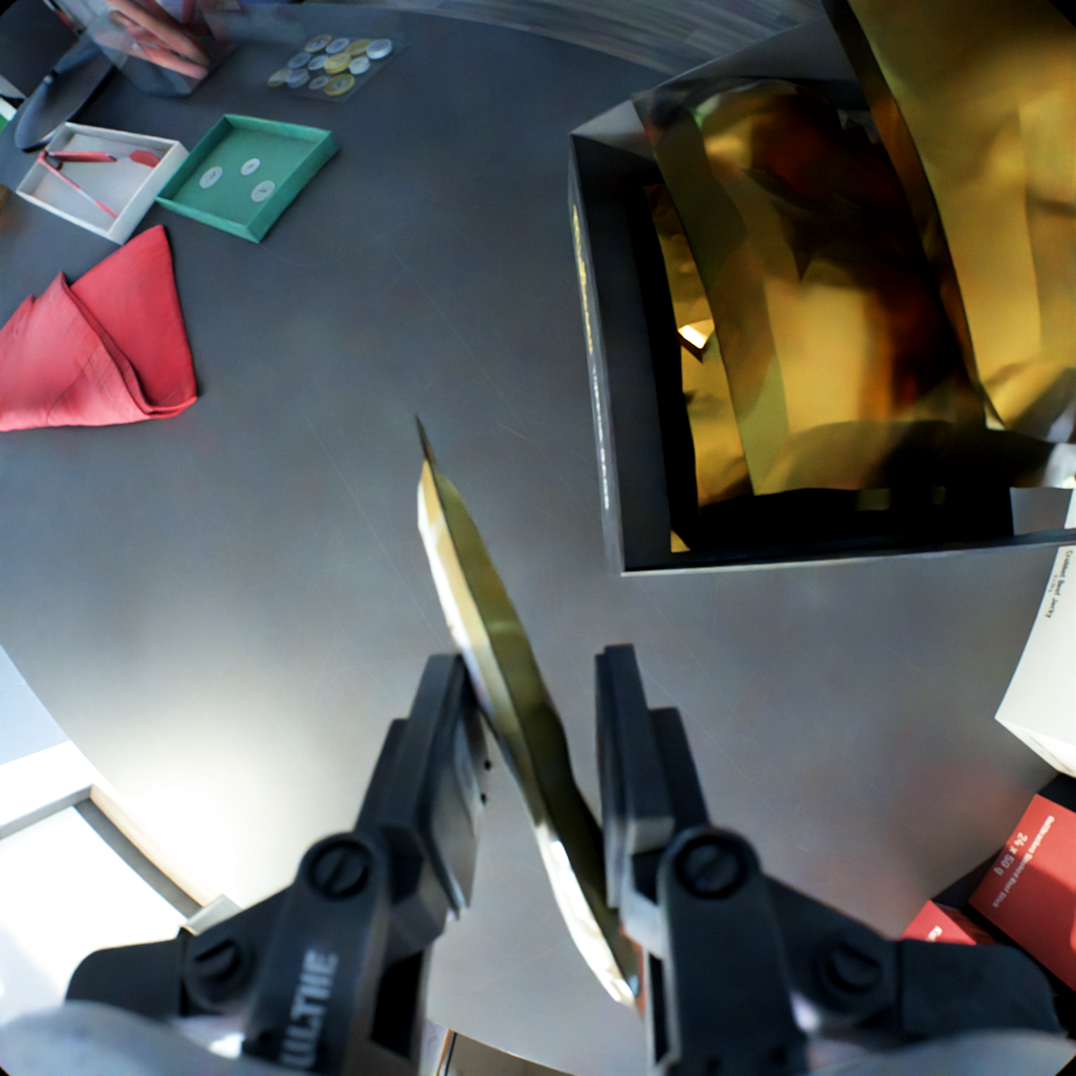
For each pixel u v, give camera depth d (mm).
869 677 252
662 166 159
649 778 57
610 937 62
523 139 277
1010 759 240
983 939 189
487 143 279
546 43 282
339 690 269
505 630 83
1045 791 235
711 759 256
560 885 67
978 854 238
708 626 259
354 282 279
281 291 282
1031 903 185
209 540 277
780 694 255
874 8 60
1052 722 192
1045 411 63
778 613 257
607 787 64
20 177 322
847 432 115
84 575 284
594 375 236
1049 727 193
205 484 279
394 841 54
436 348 273
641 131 205
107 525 284
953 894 237
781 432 122
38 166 299
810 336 114
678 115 147
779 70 149
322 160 280
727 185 130
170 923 1075
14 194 320
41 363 286
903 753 248
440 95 283
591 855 69
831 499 204
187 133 300
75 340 283
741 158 129
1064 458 120
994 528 203
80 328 282
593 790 259
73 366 283
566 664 263
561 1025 252
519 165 276
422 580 269
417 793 57
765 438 126
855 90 150
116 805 1265
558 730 79
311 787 268
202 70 289
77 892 918
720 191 132
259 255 285
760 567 161
